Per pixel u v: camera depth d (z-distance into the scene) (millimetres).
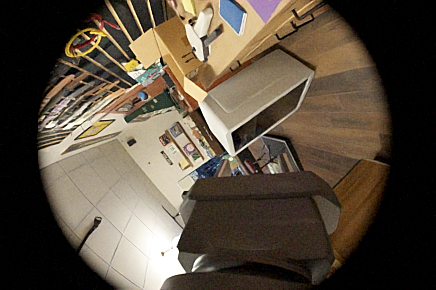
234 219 89
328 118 1288
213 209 101
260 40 564
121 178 3233
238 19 333
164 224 3631
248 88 1123
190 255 76
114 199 2615
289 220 79
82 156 2492
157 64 1149
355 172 1002
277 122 1490
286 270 57
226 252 66
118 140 4210
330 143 1444
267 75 1141
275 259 59
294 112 1676
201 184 125
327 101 1192
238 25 347
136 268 2006
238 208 96
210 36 462
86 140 2126
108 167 3041
